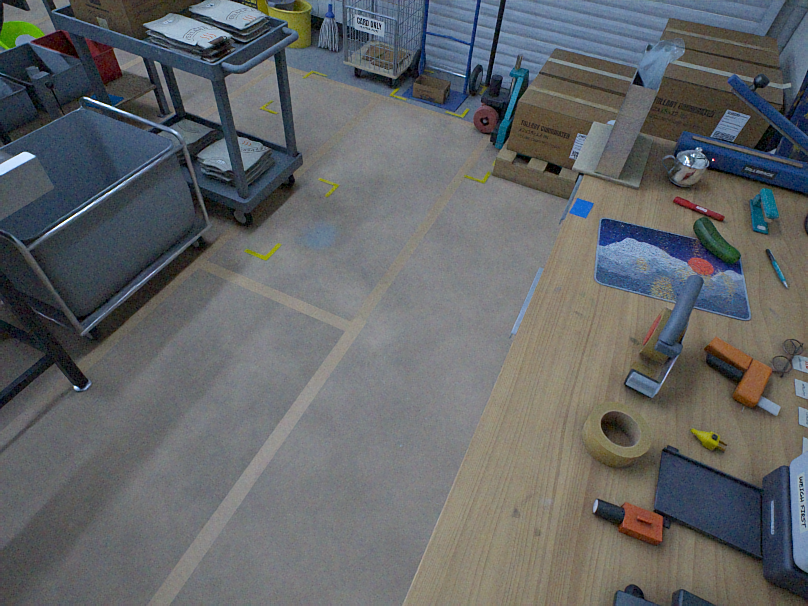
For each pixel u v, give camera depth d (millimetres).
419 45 3733
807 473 818
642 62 1548
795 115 1895
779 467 897
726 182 1566
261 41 2102
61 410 1901
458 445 1912
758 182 1577
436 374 2111
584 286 1238
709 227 1334
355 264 2496
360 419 1954
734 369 1077
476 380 2105
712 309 1213
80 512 1677
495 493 892
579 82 2988
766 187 1562
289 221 2668
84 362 2038
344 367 2103
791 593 824
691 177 1489
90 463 1781
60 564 1578
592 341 1128
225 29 2134
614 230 1380
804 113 1879
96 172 2356
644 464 947
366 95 3582
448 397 2043
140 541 1631
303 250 2535
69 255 1813
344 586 1585
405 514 1736
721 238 1318
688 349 1132
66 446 1815
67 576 1559
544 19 3390
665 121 2544
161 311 2229
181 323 2194
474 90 3617
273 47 2062
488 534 847
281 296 2329
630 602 771
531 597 792
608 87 2959
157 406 1935
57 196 2229
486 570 812
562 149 2864
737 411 1036
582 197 1471
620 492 909
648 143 1663
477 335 2259
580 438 972
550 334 1133
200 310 2246
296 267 2455
